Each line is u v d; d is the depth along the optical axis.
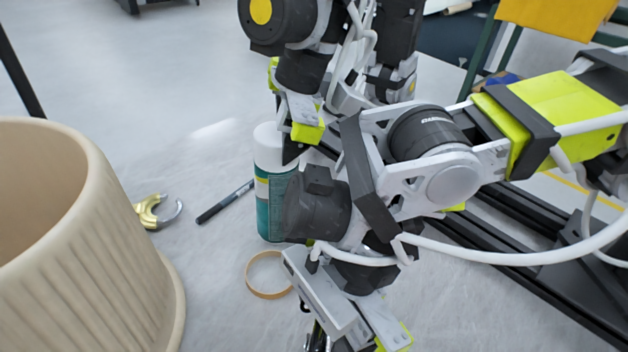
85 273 0.239
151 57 2.688
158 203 0.575
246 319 0.437
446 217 0.555
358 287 0.328
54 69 2.401
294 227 0.266
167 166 0.648
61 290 0.226
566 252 0.203
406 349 0.321
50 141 0.321
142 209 0.541
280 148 0.412
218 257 0.504
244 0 0.287
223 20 3.518
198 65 2.649
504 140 0.238
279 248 0.526
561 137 0.234
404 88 0.582
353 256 0.281
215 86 2.411
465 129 0.262
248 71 2.643
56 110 2.016
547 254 0.207
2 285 0.194
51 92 2.164
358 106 0.389
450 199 0.248
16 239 0.398
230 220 0.560
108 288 0.263
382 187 0.233
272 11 0.275
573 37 1.720
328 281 0.312
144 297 0.313
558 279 0.469
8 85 2.185
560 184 1.881
